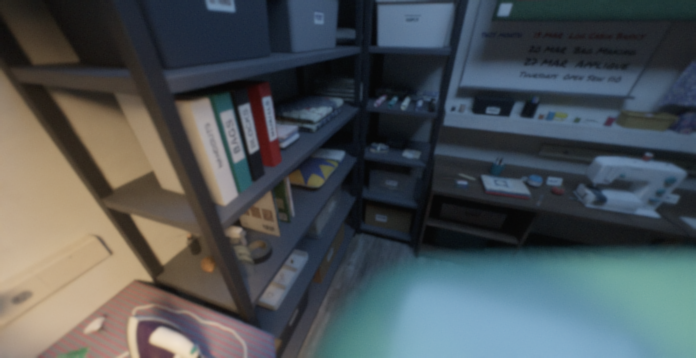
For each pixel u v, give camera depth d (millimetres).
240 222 1197
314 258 1485
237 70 589
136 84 419
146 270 909
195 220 642
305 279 1358
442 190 1642
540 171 1886
